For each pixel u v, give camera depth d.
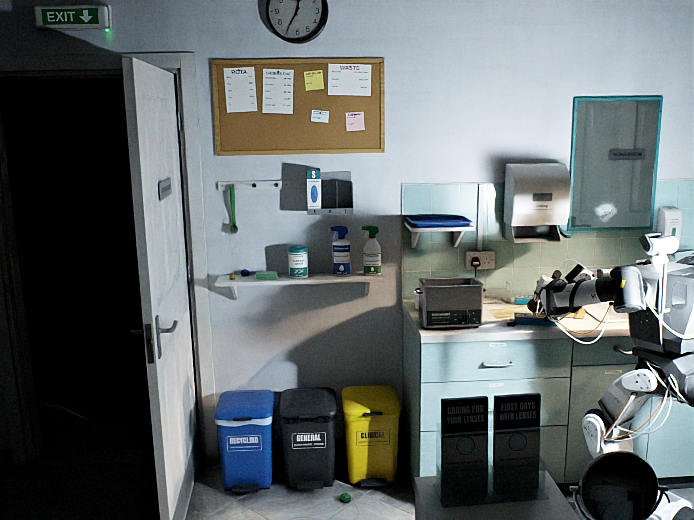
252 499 3.268
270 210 3.395
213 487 3.380
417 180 3.408
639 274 2.385
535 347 3.020
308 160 3.353
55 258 7.555
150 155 2.612
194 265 3.415
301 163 3.354
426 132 3.360
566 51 3.317
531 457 1.420
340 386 3.620
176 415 3.032
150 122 2.632
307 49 3.240
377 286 3.514
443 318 2.999
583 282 2.448
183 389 3.212
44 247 7.522
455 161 3.400
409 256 3.480
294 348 3.558
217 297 3.474
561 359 3.040
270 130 3.300
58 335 5.285
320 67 3.251
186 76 3.217
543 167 3.306
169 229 2.963
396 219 3.444
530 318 3.060
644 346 2.492
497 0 3.245
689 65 3.368
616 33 3.313
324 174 3.369
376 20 3.231
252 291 3.478
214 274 3.447
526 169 3.294
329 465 3.334
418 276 3.506
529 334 2.981
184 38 3.194
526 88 3.343
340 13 3.214
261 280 3.319
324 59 3.239
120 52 3.190
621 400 2.643
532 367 3.040
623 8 3.289
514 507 1.371
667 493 2.663
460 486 1.411
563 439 3.127
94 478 3.475
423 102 3.327
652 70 3.362
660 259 2.462
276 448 3.658
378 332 3.568
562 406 3.090
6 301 3.410
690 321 2.312
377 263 3.368
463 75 3.311
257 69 3.235
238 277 3.389
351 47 3.251
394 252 3.481
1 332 3.427
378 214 3.433
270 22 3.165
